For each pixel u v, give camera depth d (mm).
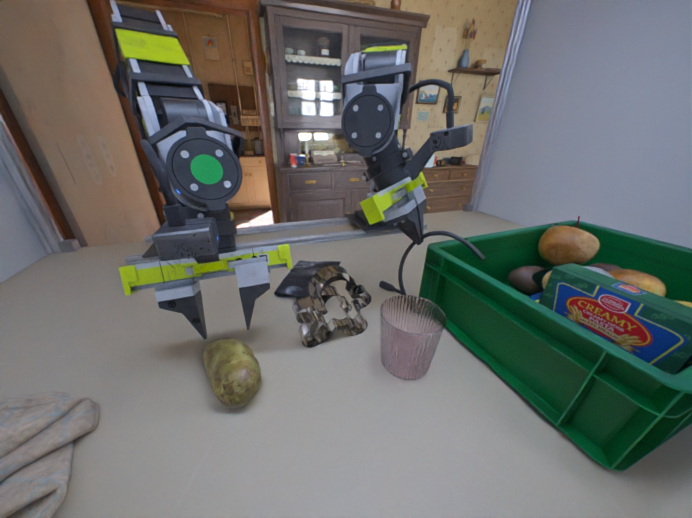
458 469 243
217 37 3482
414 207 374
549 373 283
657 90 563
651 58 565
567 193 751
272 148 2524
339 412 292
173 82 296
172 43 348
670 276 430
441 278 408
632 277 389
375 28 2106
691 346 231
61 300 487
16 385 323
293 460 249
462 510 216
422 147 333
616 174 645
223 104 3740
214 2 1953
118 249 701
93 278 561
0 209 565
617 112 628
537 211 838
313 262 603
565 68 715
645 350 260
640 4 570
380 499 223
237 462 247
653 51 561
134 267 282
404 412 292
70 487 230
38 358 361
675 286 426
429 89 2740
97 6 1780
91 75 1665
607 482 234
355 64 329
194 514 214
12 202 595
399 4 2185
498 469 243
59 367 348
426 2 2407
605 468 244
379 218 325
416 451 256
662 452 256
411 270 596
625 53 601
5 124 1047
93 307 467
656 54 558
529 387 308
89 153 1513
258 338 397
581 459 250
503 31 2749
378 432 272
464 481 234
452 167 2742
